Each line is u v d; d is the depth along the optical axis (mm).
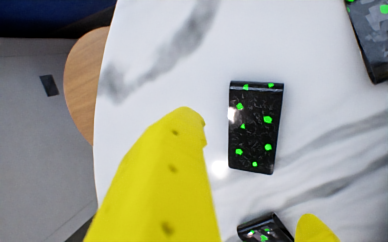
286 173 124
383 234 117
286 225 135
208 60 118
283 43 105
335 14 95
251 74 114
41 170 709
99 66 490
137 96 140
